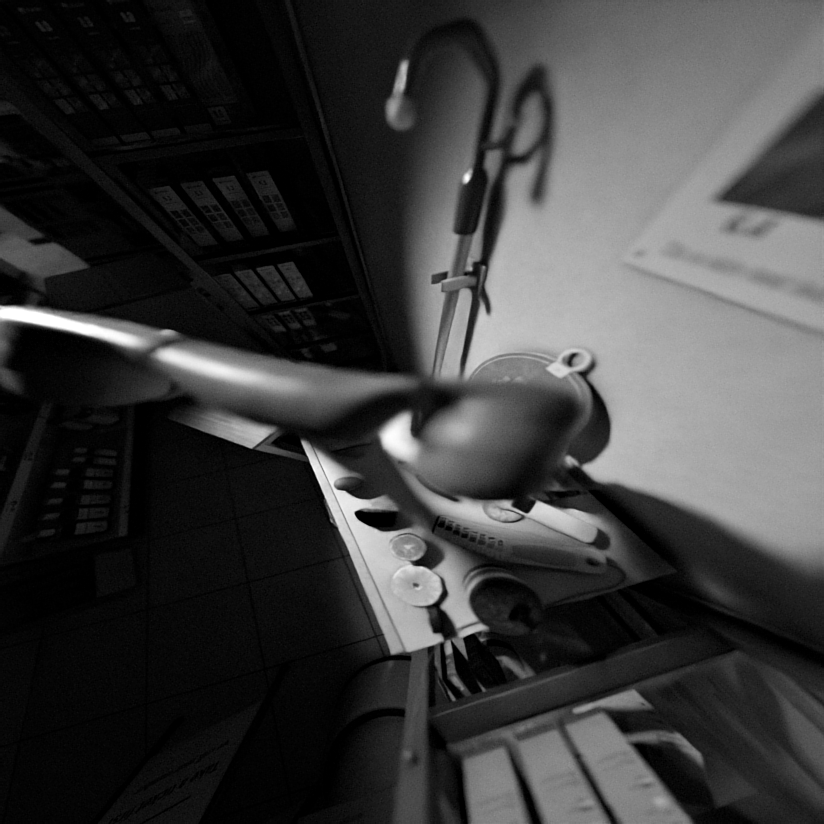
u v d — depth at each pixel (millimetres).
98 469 1243
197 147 498
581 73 177
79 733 868
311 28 382
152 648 987
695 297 196
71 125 3143
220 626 1011
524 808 234
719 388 217
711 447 252
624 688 318
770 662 289
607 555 398
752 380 197
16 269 3403
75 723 883
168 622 1032
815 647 275
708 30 131
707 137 150
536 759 269
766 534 256
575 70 179
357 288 911
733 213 155
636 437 322
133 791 664
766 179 139
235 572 1119
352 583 1060
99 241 3132
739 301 174
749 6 119
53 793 796
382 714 707
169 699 900
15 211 2714
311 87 459
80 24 403
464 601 379
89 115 485
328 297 936
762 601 307
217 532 1226
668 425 276
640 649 338
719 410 227
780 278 154
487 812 237
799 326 162
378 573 408
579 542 411
